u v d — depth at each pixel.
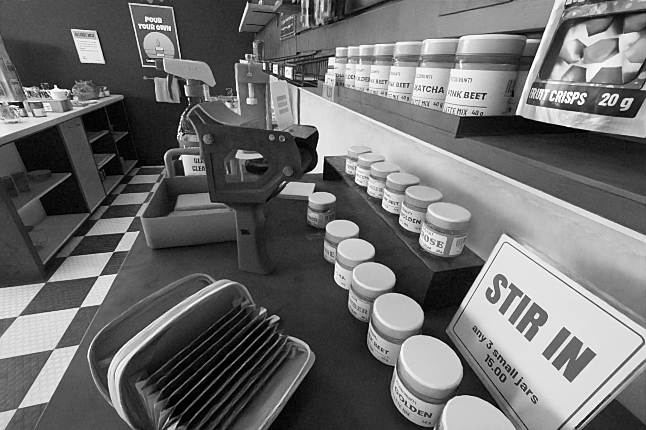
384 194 0.455
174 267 0.415
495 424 0.199
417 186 0.413
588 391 0.204
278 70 0.857
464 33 0.388
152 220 0.427
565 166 0.171
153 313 0.278
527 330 0.247
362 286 0.318
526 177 0.321
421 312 0.285
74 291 1.922
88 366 0.281
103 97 3.367
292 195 0.633
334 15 0.724
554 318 0.229
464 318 0.310
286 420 0.245
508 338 0.262
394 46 0.369
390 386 0.275
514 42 0.228
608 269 0.274
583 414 0.205
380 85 0.393
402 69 0.337
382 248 0.480
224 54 3.759
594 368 0.202
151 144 4.010
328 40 0.917
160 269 0.410
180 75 0.540
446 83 0.289
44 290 1.921
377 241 0.498
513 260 0.266
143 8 3.351
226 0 3.521
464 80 0.248
